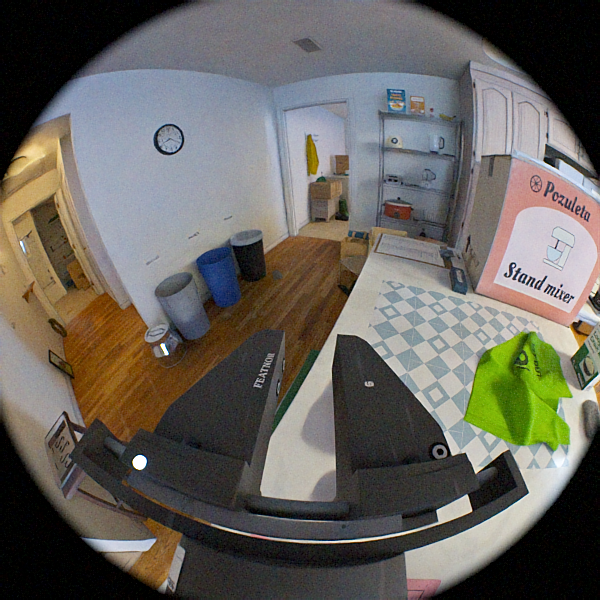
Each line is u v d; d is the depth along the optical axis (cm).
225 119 154.5
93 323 199.4
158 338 132.9
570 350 25.9
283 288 219.9
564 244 24.4
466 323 43.3
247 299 210.0
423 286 57.0
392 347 41.2
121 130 77.4
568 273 26.4
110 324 195.0
